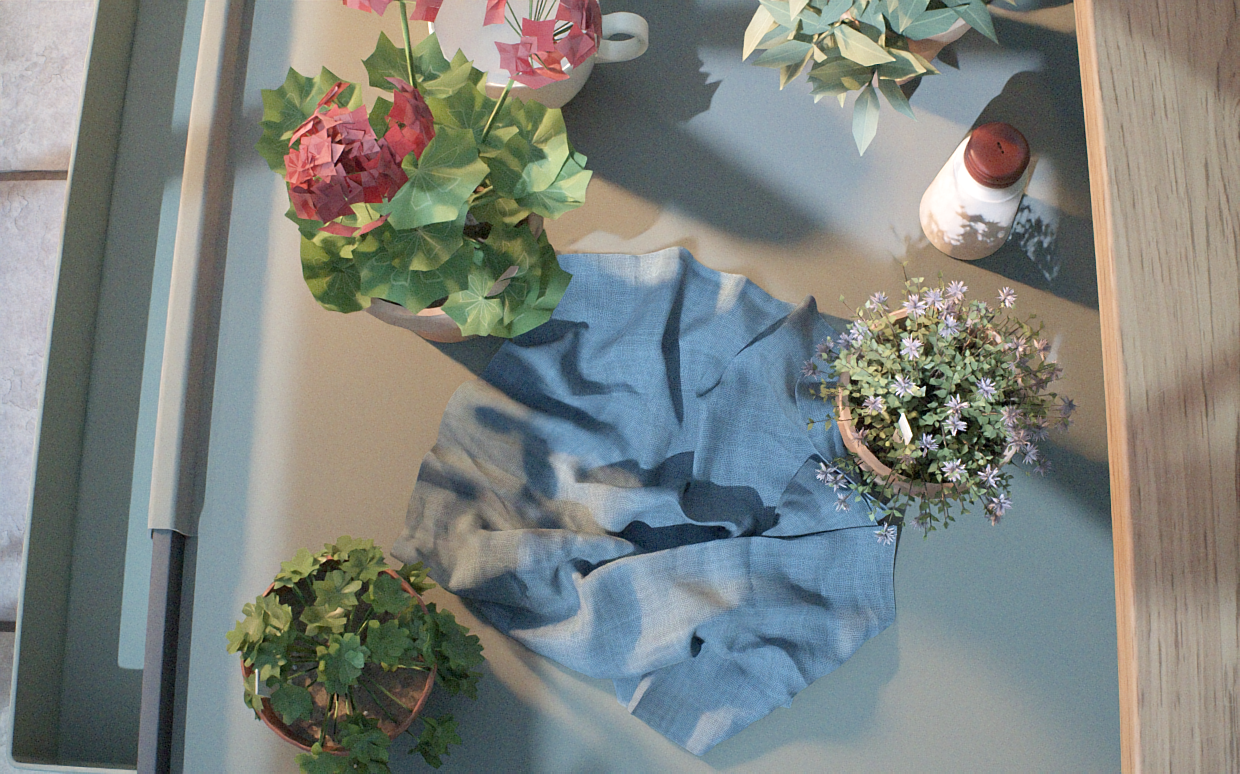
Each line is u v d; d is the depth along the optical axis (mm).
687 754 922
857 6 912
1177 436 439
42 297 1850
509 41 1033
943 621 943
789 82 1035
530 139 857
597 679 933
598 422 969
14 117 1913
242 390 979
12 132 1907
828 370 980
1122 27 473
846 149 1023
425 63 868
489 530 947
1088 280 1000
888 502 962
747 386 971
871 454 866
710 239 1006
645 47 988
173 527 931
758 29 942
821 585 943
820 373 884
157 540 930
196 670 933
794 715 928
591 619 910
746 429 971
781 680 915
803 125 1027
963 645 939
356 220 799
